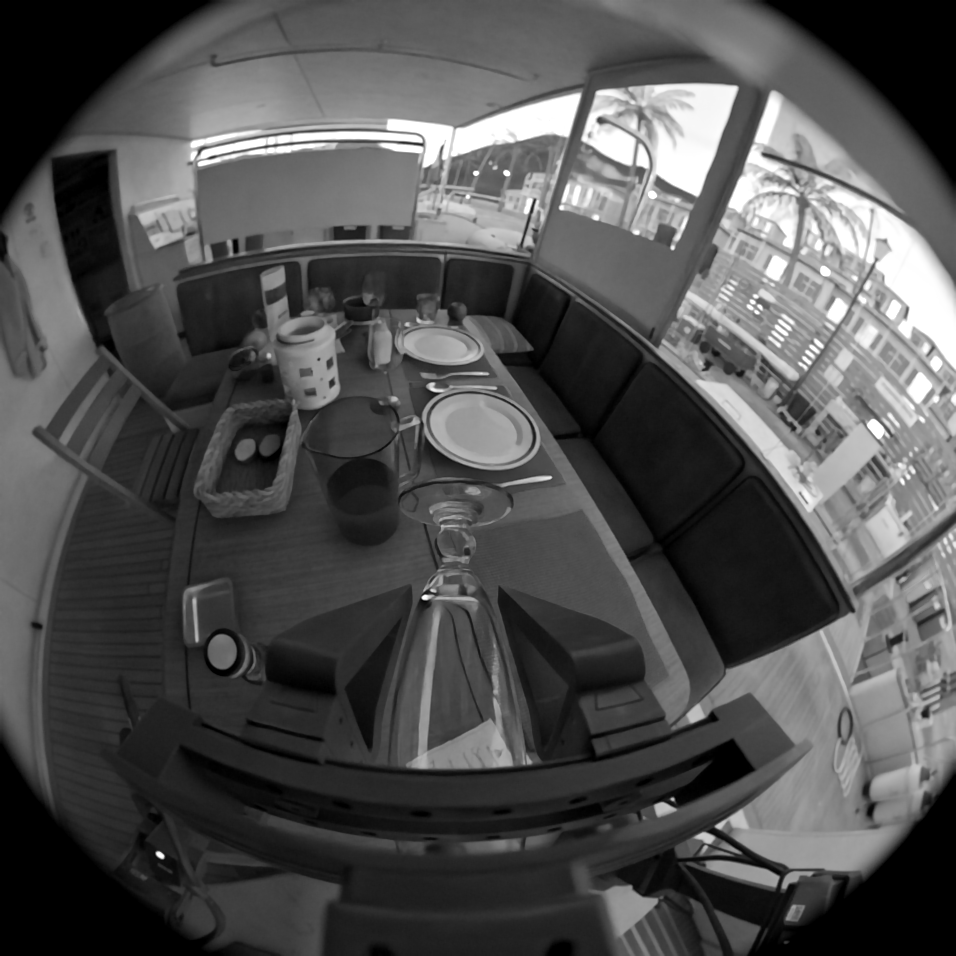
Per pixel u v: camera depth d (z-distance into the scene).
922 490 1.738
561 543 0.545
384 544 0.476
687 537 0.887
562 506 0.604
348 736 0.056
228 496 0.386
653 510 1.007
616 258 1.025
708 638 0.738
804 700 0.968
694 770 0.050
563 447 1.135
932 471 1.521
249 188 0.807
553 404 1.306
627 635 0.071
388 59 0.670
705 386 1.780
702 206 0.617
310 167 0.866
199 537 0.390
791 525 0.591
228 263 0.958
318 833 0.187
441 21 0.358
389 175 1.048
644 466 1.026
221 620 0.325
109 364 0.517
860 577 0.433
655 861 0.172
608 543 0.569
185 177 1.335
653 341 0.976
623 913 0.157
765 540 0.645
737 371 4.269
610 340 1.110
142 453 1.160
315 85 0.859
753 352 4.489
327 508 0.492
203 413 1.026
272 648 0.057
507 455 0.641
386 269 1.294
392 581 0.441
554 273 1.401
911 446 1.897
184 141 0.992
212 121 0.885
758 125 0.297
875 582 0.379
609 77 0.586
